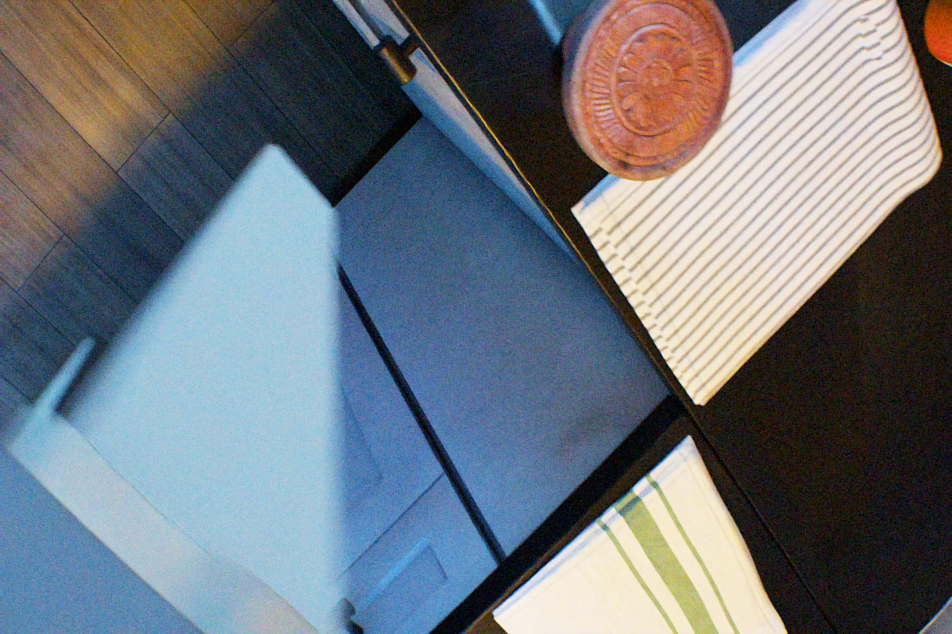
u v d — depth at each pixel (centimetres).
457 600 90.7
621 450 85.6
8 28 131.2
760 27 70.4
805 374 87.8
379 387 117.8
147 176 149.3
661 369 80.6
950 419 100.9
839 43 73.0
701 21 57.6
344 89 155.9
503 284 114.2
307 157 158.3
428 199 136.0
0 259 144.9
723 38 58.4
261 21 146.1
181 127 148.2
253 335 8.6
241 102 150.3
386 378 117.9
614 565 87.5
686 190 73.2
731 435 87.2
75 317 153.9
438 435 106.2
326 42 151.4
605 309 101.0
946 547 112.3
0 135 137.2
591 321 101.3
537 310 107.7
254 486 7.0
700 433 85.7
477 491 97.6
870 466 98.0
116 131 144.4
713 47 58.7
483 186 129.0
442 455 107.3
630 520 85.5
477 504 96.5
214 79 147.1
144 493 5.8
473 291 117.1
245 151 153.9
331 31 151.0
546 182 69.2
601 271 74.2
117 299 155.6
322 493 7.9
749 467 90.1
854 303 86.6
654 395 90.2
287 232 11.2
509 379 104.2
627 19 55.7
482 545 92.8
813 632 107.2
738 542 92.9
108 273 153.2
